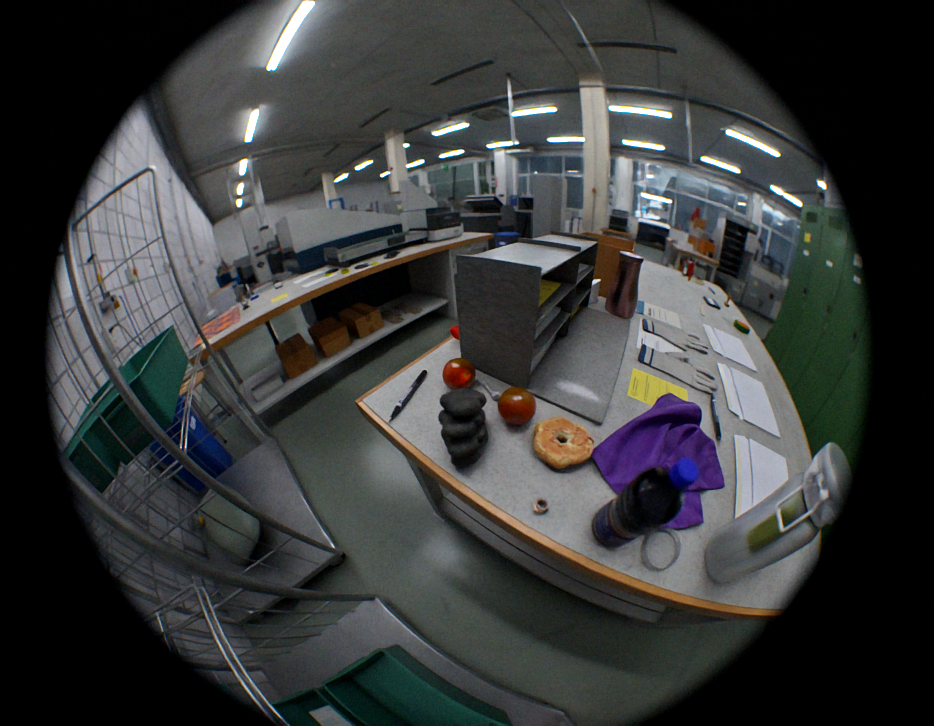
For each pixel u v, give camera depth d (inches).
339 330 61.07
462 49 63.48
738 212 149.59
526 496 10.78
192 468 8.65
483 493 11.18
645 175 234.98
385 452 45.42
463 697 6.54
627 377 17.09
